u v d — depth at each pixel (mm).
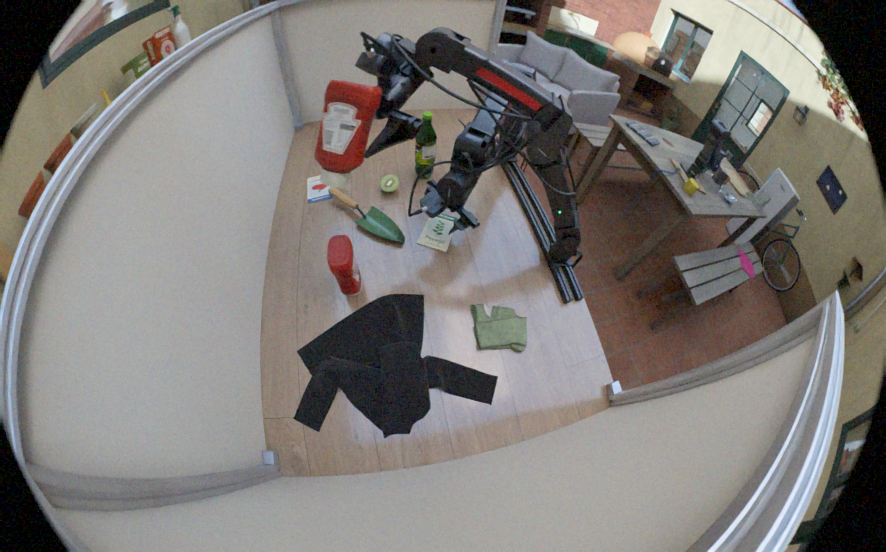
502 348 631
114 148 151
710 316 1551
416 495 286
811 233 1095
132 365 191
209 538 107
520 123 726
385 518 210
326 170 403
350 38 730
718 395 218
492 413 561
